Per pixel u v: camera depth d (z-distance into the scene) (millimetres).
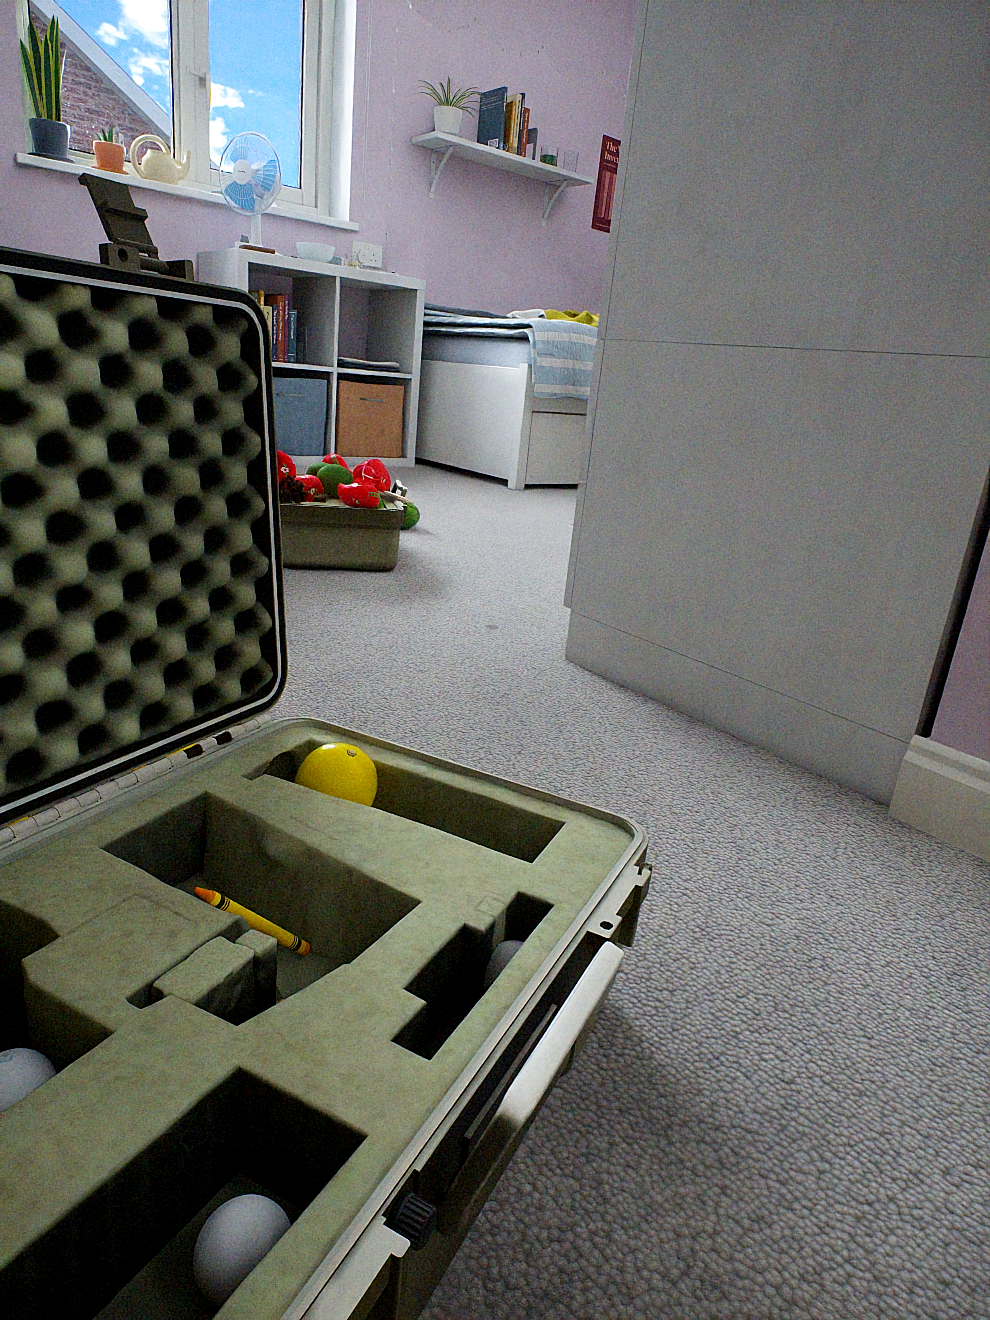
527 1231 443
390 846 540
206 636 644
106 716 568
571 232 4232
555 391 3109
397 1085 363
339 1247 290
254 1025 387
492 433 3316
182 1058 365
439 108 3485
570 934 463
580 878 526
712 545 1099
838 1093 552
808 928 722
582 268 4343
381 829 558
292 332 3168
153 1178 333
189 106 3189
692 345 1083
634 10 4057
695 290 1069
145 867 552
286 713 1046
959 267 827
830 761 1006
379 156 3519
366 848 536
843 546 958
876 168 877
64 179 2881
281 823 553
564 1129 505
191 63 3150
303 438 3299
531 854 612
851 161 896
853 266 908
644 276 1128
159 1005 394
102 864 494
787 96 941
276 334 3129
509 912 500
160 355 565
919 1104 549
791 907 749
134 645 587
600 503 1245
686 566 1136
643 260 1126
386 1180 315
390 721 1052
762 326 1002
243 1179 382
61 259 482
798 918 734
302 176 3544
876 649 944
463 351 3455
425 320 3563
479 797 620
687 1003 619
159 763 599
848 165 899
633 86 1104
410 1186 322
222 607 657
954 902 782
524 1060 403
